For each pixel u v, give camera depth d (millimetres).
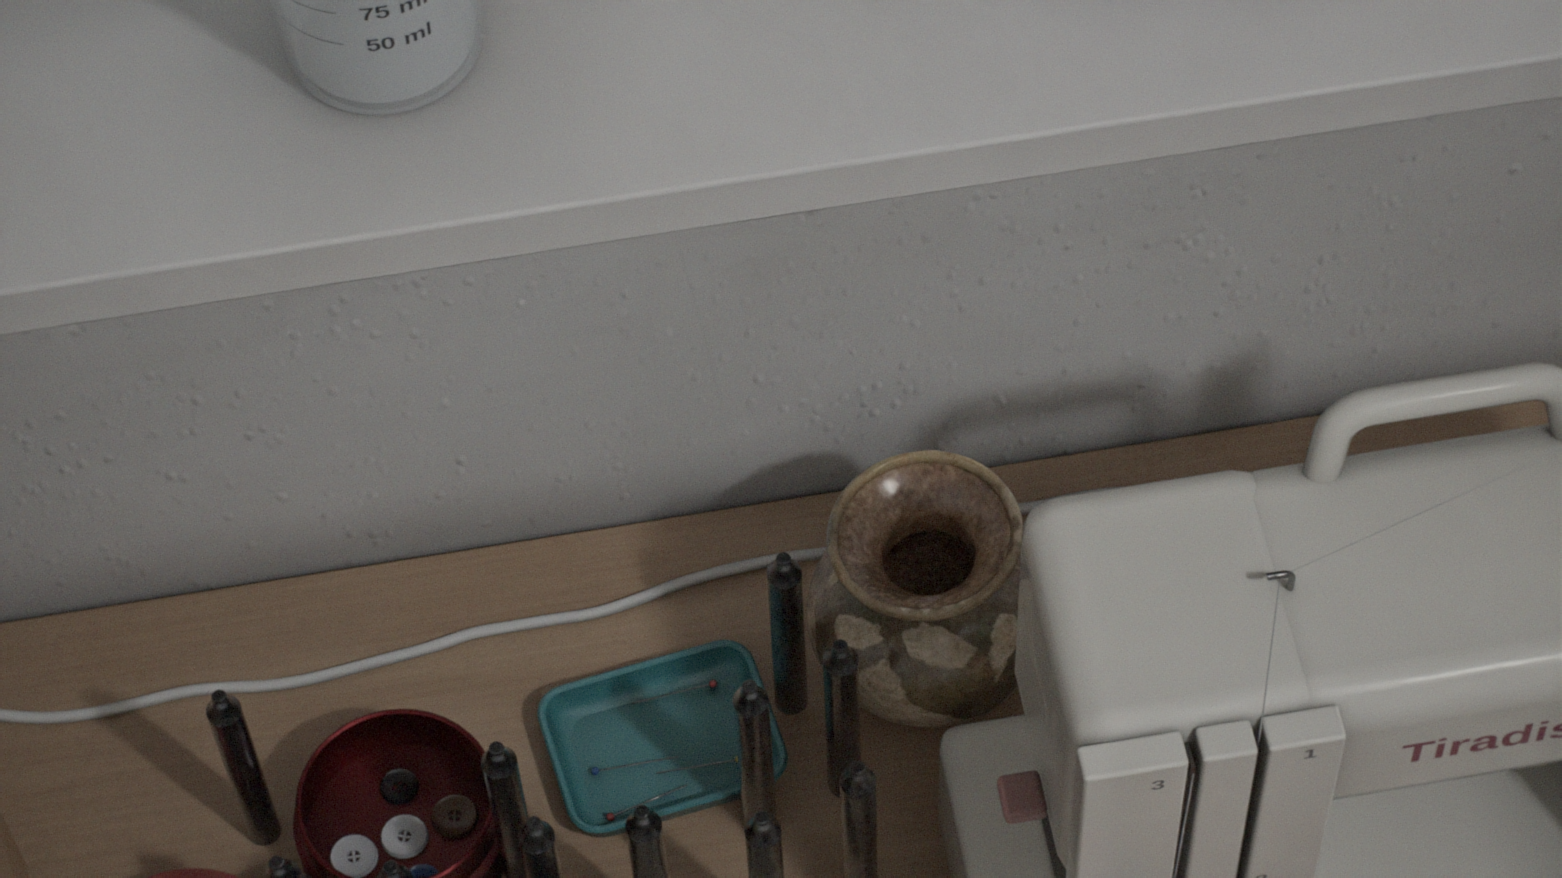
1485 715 1074
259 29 898
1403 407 1088
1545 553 1085
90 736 1356
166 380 1275
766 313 1302
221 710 1246
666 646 1370
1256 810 1090
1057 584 1087
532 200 865
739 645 1353
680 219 876
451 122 879
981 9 894
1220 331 1362
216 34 897
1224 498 1100
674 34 893
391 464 1344
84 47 896
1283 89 877
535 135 876
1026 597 1117
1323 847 1233
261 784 1294
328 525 1372
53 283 857
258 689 1361
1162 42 886
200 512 1349
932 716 1298
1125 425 1407
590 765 1340
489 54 891
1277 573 1073
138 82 890
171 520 1351
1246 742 1055
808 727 1349
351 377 1292
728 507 1409
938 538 1357
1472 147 1289
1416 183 1302
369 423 1319
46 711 1363
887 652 1291
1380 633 1072
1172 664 1069
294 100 885
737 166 869
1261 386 1400
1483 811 1238
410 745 1346
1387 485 1101
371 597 1386
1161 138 881
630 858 1238
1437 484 1100
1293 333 1372
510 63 889
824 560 1322
